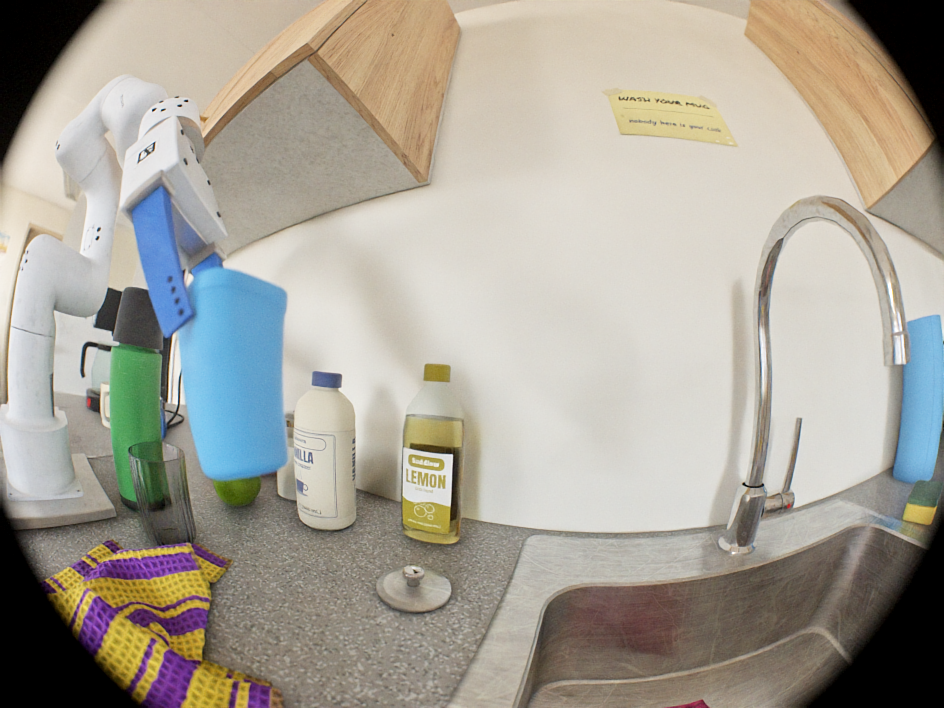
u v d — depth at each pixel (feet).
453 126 1.621
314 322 1.690
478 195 1.456
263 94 0.737
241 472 0.305
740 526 0.591
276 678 0.178
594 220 1.238
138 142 0.269
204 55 1.569
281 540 0.728
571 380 1.167
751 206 0.964
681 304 1.058
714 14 1.033
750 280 0.946
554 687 0.485
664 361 1.051
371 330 1.525
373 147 1.221
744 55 0.941
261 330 0.403
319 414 0.946
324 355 1.616
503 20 1.799
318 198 1.638
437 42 1.465
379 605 0.538
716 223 1.033
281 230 2.040
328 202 1.699
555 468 1.123
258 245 2.151
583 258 1.230
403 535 0.974
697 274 1.046
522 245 1.331
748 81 0.950
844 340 0.667
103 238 0.498
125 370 0.507
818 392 0.719
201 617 0.213
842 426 0.603
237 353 0.348
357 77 0.849
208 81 2.111
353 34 0.735
